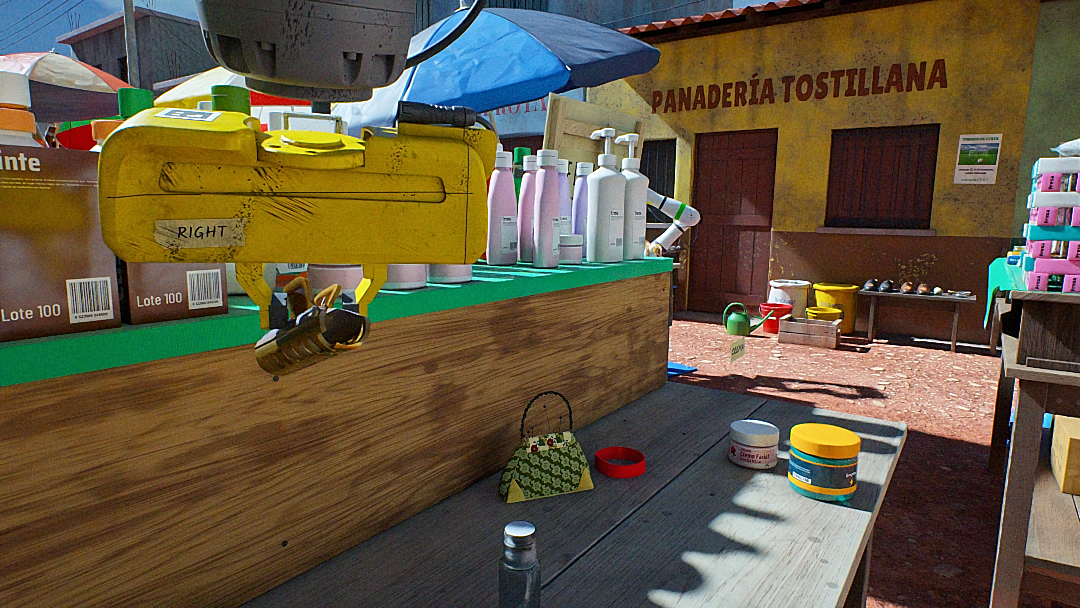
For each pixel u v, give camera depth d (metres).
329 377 0.607
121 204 0.304
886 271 5.896
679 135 6.933
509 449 0.859
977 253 5.466
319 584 0.588
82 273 0.446
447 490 0.763
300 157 0.311
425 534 0.680
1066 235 1.479
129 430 0.466
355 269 0.641
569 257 1.050
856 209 6.046
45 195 0.424
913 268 5.763
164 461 0.488
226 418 0.526
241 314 0.533
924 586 1.909
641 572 0.614
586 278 0.980
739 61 6.463
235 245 0.331
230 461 0.532
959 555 2.086
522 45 2.650
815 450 0.765
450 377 0.748
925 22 5.498
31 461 0.418
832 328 5.206
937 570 1.993
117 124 0.543
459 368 0.759
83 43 16.233
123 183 0.299
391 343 0.667
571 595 0.576
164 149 0.297
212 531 0.525
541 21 2.924
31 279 0.422
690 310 7.171
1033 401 1.554
